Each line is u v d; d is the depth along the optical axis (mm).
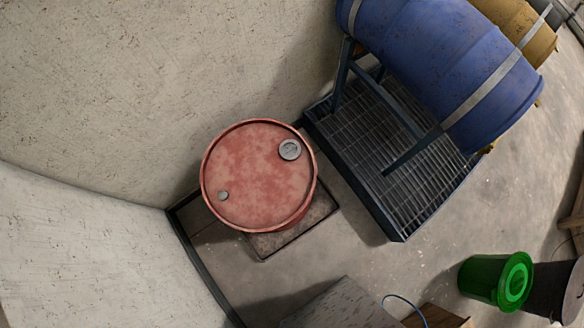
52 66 308
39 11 202
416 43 503
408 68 570
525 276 695
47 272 334
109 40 373
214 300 1074
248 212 722
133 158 743
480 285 860
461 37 417
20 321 176
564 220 983
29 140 369
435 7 437
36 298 256
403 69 592
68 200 555
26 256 293
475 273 941
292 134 787
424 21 463
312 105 1314
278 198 729
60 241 436
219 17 515
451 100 498
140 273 709
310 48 852
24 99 295
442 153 1152
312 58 919
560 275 621
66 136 465
